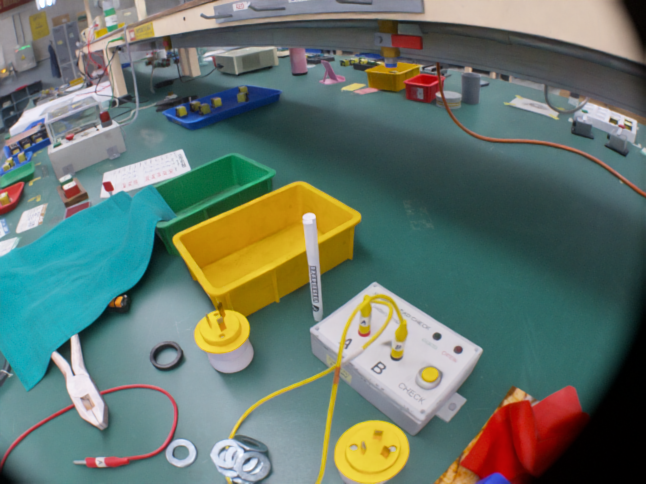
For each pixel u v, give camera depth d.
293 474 0.214
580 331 0.249
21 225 0.643
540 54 0.332
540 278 0.336
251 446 0.225
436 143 0.712
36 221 0.650
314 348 0.317
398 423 0.235
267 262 0.462
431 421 0.232
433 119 0.839
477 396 0.239
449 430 0.218
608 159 0.530
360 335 0.290
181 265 0.481
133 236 0.494
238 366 0.314
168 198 0.589
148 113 1.292
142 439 0.249
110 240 0.555
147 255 0.455
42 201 0.741
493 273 0.368
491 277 0.364
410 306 0.309
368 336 0.289
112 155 0.924
